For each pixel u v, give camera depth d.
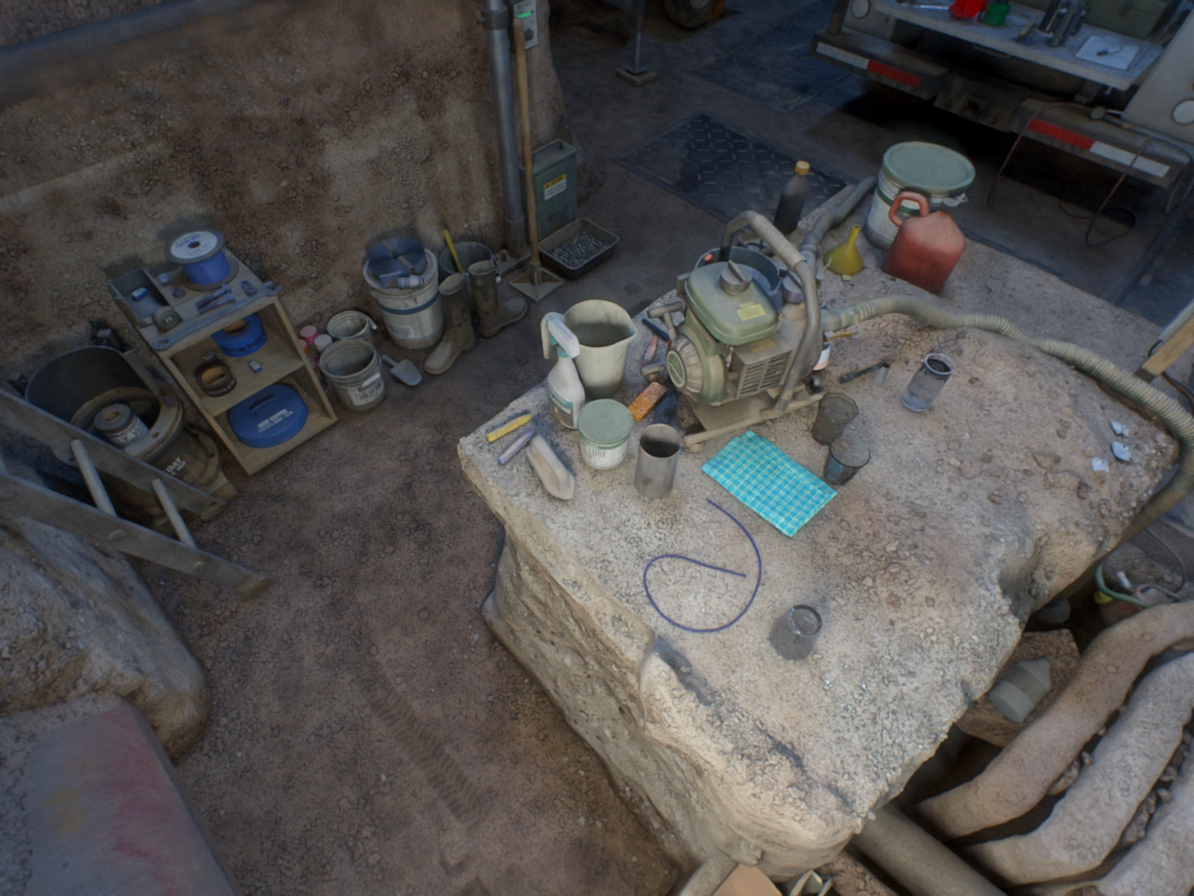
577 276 3.247
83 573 1.803
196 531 2.403
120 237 2.194
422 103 2.721
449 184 3.029
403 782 1.905
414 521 2.432
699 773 1.262
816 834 0.996
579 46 4.917
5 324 2.108
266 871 1.773
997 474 1.388
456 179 3.035
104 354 2.133
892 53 3.585
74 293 2.197
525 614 1.801
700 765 1.141
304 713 2.021
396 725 2.000
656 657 1.099
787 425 1.506
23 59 1.791
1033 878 1.499
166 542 1.849
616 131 4.160
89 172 2.033
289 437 2.591
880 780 1.058
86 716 1.524
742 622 1.222
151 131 2.085
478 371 2.895
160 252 2.308
